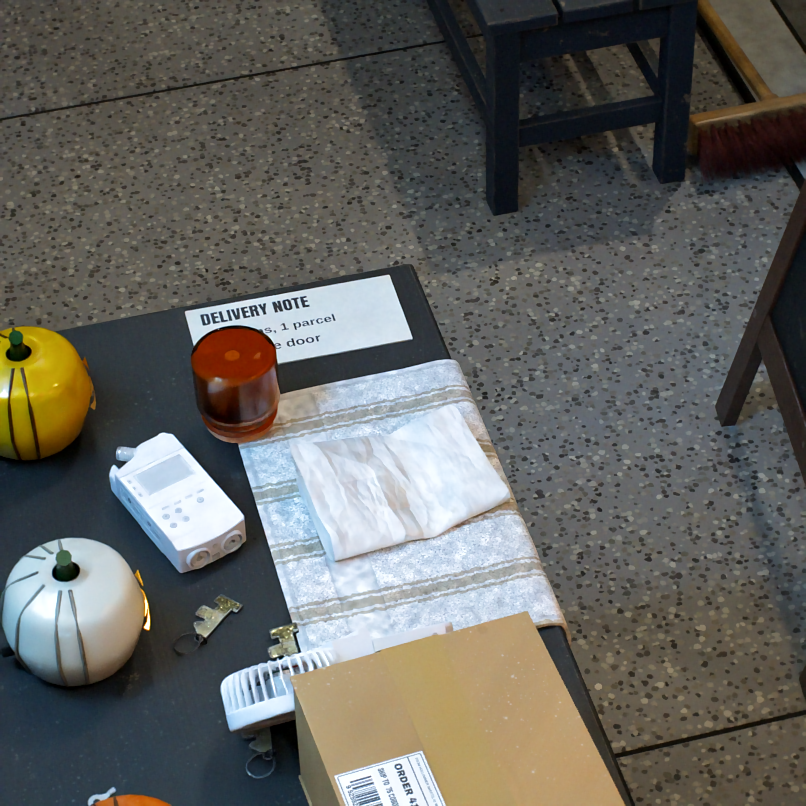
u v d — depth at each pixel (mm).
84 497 2183
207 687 2018
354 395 2266
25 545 2142
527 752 1798
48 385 2156
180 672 2031
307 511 2157
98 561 1988
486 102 3597
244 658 2040
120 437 2239
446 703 1834
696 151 3784
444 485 2156
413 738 1810
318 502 2121
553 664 1859
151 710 2002
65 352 2184
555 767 1787
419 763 1793
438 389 2266
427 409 2248
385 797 1771
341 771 1790
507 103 3562
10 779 1953
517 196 3692
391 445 2198
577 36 3524
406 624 2057
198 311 2361
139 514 2138
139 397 2278
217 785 1943
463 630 1887
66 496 2185
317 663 1911
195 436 2237
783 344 3169
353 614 2067
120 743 1977
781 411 3144
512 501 2162
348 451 2167
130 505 2153
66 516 2167
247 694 1903
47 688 2022
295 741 1974
